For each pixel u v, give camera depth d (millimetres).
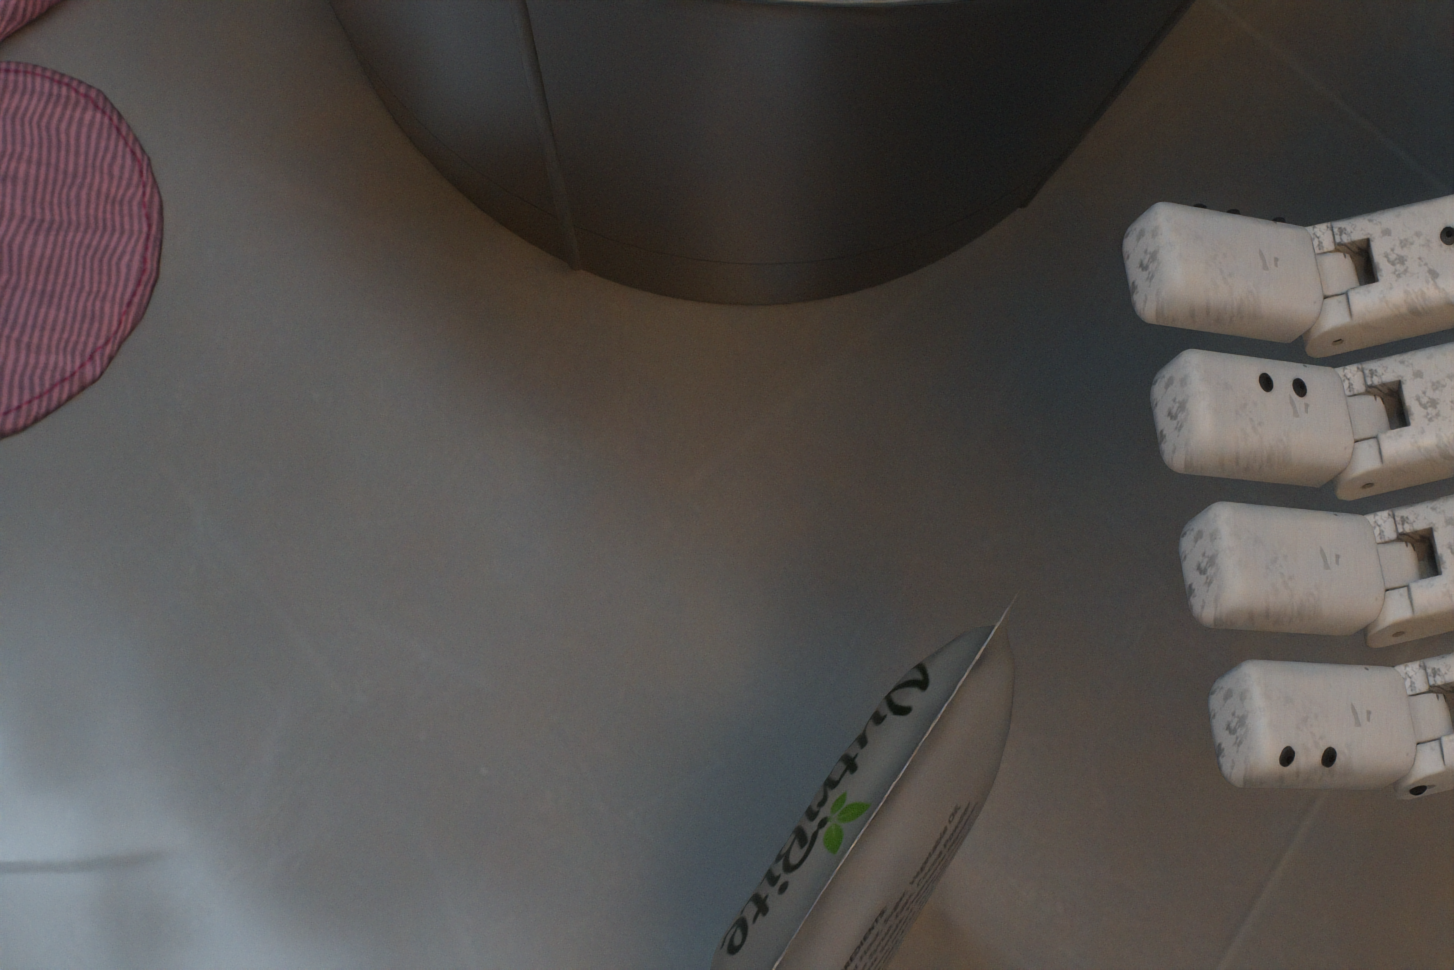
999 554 675
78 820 645
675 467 676
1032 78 550
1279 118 711
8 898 639
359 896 644
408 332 682
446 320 683
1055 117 598
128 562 663
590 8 501
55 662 655
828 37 498
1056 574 674
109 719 652
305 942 641
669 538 672
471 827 650
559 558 669
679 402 681
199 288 682
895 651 667
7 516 664
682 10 490
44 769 648
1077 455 683
